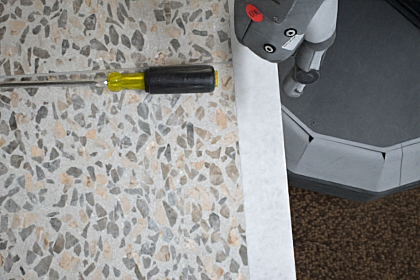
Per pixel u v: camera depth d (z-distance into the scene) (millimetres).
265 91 668
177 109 664
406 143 1314
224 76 669
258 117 664
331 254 1535
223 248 644
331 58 1338
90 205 649
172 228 646
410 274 1529
